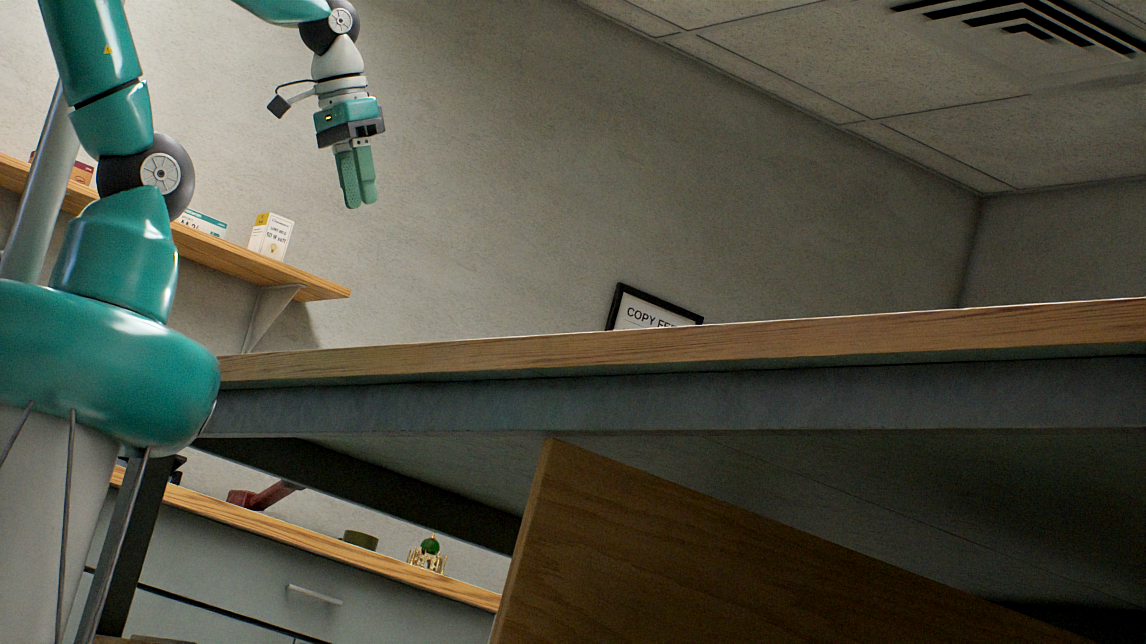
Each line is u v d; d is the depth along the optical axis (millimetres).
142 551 3925
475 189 6625
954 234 7418
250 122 6313
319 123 3521
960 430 2468
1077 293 7023
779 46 6715
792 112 7144
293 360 3554
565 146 6767
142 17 6181
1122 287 6889
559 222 6748
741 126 7055
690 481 3526
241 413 3734
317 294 6216
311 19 3456
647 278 6880
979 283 7368
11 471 3206
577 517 3091
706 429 2793
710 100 7006
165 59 6206
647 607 3137
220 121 6273
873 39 6486
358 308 6442
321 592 5642
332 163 6421
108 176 3331
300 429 3567
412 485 4178
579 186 6784
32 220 3446
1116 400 2300
